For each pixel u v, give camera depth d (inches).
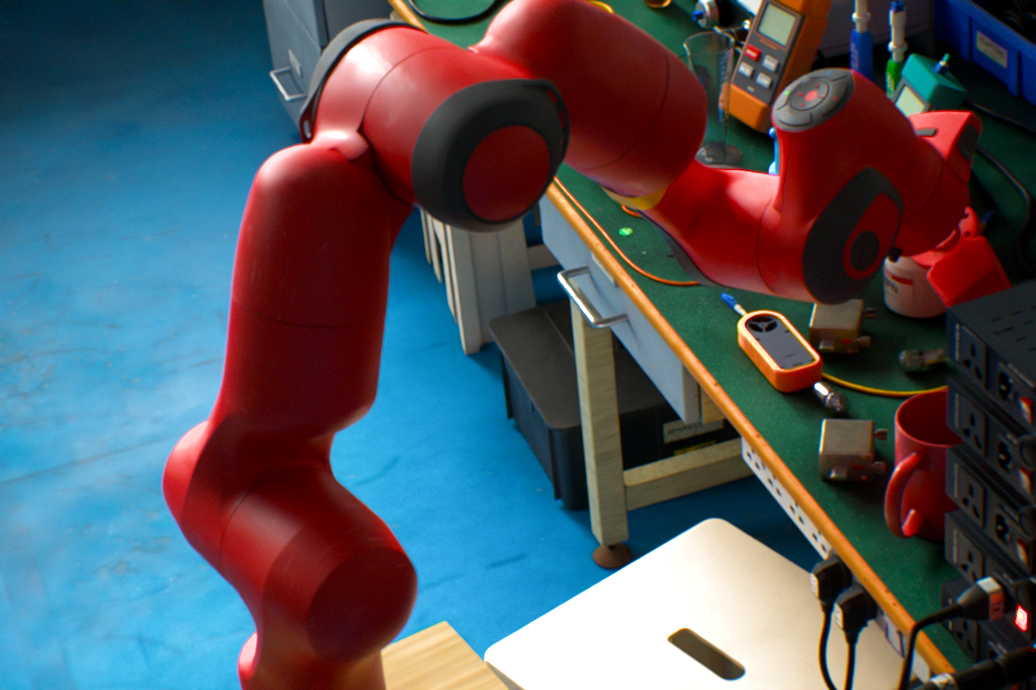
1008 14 100.18
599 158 65.65
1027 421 63.33
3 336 148.06
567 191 98.74
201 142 167.00
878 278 89.97
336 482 67.05
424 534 125.22
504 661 89.27
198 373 141.48
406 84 62.19
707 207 74.15
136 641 120.79
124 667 119.16
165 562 126.10
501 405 134.46
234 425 65.20
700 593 91.14
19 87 178.61
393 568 64.10
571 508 125.01
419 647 82.95
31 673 119.71
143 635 121.12
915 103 91.16
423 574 122.36
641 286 91.69
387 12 147.88
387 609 63.99
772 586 90.93
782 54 98.80
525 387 125.00
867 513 77.98
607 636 89.71
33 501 132.47
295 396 63.57
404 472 130.19
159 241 155.72
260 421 64.26
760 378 85.37
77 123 172.13
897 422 75.61
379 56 63.66
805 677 86.35
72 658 120.30
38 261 155.57
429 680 81.40
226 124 168.87
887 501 74.67
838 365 85.42
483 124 60.31
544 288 144.51
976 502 68.27
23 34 186.80
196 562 125.75
